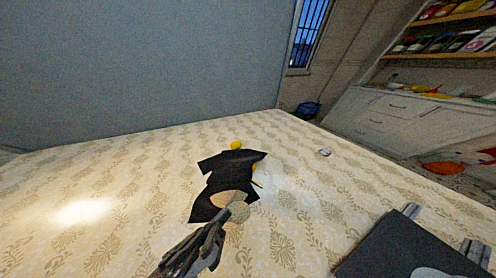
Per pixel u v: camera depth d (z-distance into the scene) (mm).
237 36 463
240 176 322
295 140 559
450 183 1078
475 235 253
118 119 531
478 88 915
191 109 649
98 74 391
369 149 1496
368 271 196
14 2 252
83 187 349
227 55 501
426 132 1044
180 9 351
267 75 668
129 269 211
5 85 334
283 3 437
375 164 428
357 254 213
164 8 337
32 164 427
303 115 2037
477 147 1037
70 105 425
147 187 349
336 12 1067
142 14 332
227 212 191
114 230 260
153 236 251
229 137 581
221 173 369
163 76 470
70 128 484
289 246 238
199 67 496
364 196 326
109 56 369
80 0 279
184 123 704
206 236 143
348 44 1431
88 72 378
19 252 230
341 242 243
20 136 439
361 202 312
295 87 1679
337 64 1645
